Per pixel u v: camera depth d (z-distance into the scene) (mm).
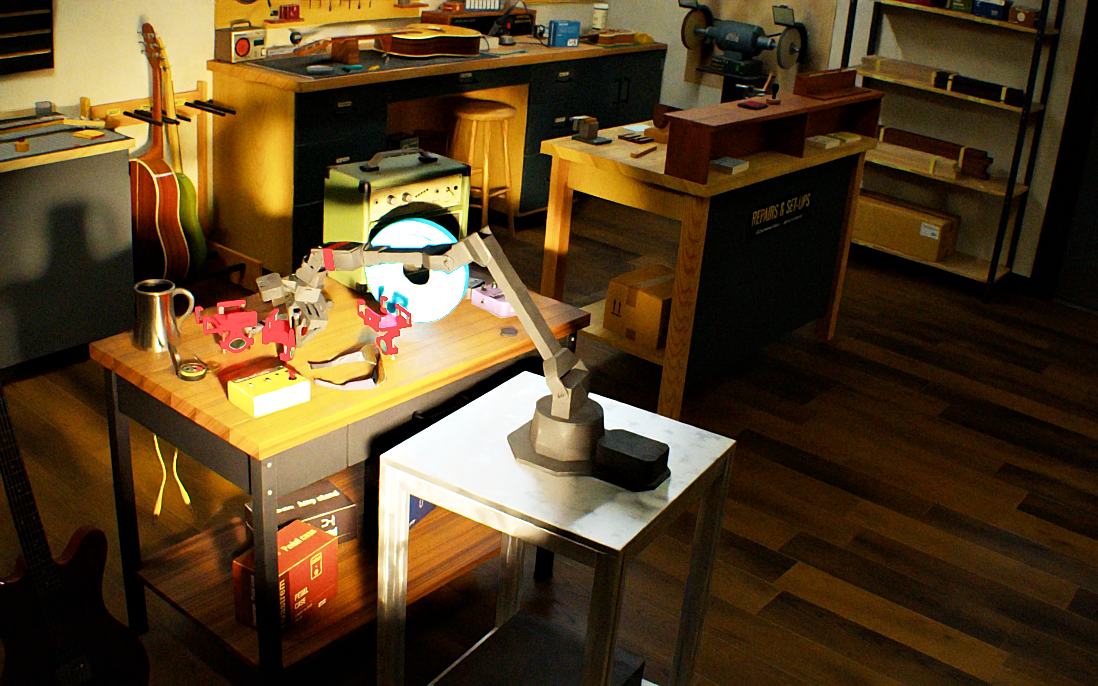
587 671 1913
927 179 5867
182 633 2684
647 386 4246
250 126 4654
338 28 5231
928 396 4372
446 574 2705
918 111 5797
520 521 1892
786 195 4128
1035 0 5243
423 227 2540
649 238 5936
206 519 3162
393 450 2037
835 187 4464
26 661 2058
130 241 4012
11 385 3795
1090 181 5378
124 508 2515
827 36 6002
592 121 3936
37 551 2056
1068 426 4216
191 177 4850
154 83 4261
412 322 2627
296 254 4679
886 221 5726
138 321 2355
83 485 3254
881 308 5264
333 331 2541
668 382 3851
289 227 4653
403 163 2800
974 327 5143
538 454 2051
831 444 3926
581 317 2748
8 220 3591
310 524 2697
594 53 5774
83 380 3885
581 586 3034
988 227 5718
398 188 2709
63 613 2116
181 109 4637
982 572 3224
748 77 6059
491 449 2072
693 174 3542
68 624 2110
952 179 5423
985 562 3276
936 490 3671
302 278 2197
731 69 6093
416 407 2403
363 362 2403
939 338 4970
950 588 3137
